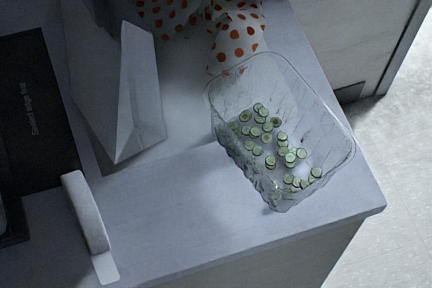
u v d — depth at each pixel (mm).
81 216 821
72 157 931
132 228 923
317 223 942
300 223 940
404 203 1955
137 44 795
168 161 970
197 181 959
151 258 906
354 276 1852
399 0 1695
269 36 1075
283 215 944
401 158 2019
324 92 1035
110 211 932
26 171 918
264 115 999
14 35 1005
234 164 974
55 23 1063
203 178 962
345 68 1904
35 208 928
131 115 923
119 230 921
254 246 922
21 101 965
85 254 904
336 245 1060
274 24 1086
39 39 1012
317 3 1587
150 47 785
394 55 1918
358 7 1660
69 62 934
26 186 909
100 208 933
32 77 983
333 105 1026
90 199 826
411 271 1868
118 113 859
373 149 2027
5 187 907
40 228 916
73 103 1002
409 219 1935
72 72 945
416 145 2041
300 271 1125
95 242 836
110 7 879
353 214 951
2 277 884
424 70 2161
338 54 1824
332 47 1782
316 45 1746
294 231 935
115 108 853
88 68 869
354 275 1853
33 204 930
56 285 884
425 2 1729
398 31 1826
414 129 2064
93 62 842
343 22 1696
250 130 982
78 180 841
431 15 2259
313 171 966
